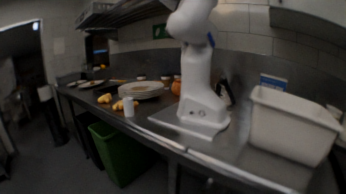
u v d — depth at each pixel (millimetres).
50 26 1457
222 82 697
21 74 5007
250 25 599
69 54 1938
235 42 713
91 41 2094
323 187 173
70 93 1028
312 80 449
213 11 702
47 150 1755
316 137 217
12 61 3699
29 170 1316
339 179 159
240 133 448
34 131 2304
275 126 303
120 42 1406
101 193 1202
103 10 781
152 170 1507
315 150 225
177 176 495
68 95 1078
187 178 1385
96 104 709
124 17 937
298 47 453
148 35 1128
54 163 1517
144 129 460
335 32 162
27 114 2687
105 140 969
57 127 1789
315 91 453
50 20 1406
